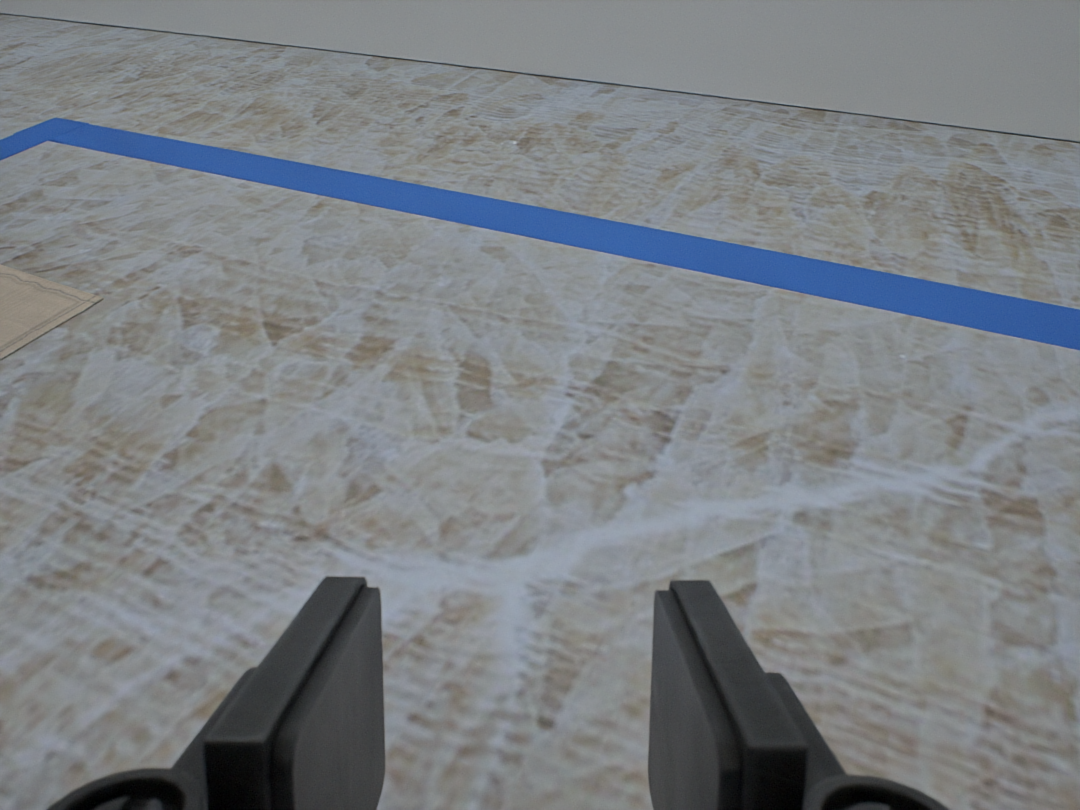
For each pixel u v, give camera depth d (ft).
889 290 1.071
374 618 0.319
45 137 1.608
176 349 0.998
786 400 0.892
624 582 0.698
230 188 1.386
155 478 0.815
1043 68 1.423
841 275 1.105
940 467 0.803
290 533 0.752
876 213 1.255
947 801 0.545
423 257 1.172
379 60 1.984
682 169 1.407
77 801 0.194
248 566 0.722
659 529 0.746
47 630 0.671
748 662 0.253
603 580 0.701
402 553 0.730
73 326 1.046
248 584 0.705
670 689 0.290
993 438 0.835
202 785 0.227
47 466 0.833
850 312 1.031
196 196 1.363
